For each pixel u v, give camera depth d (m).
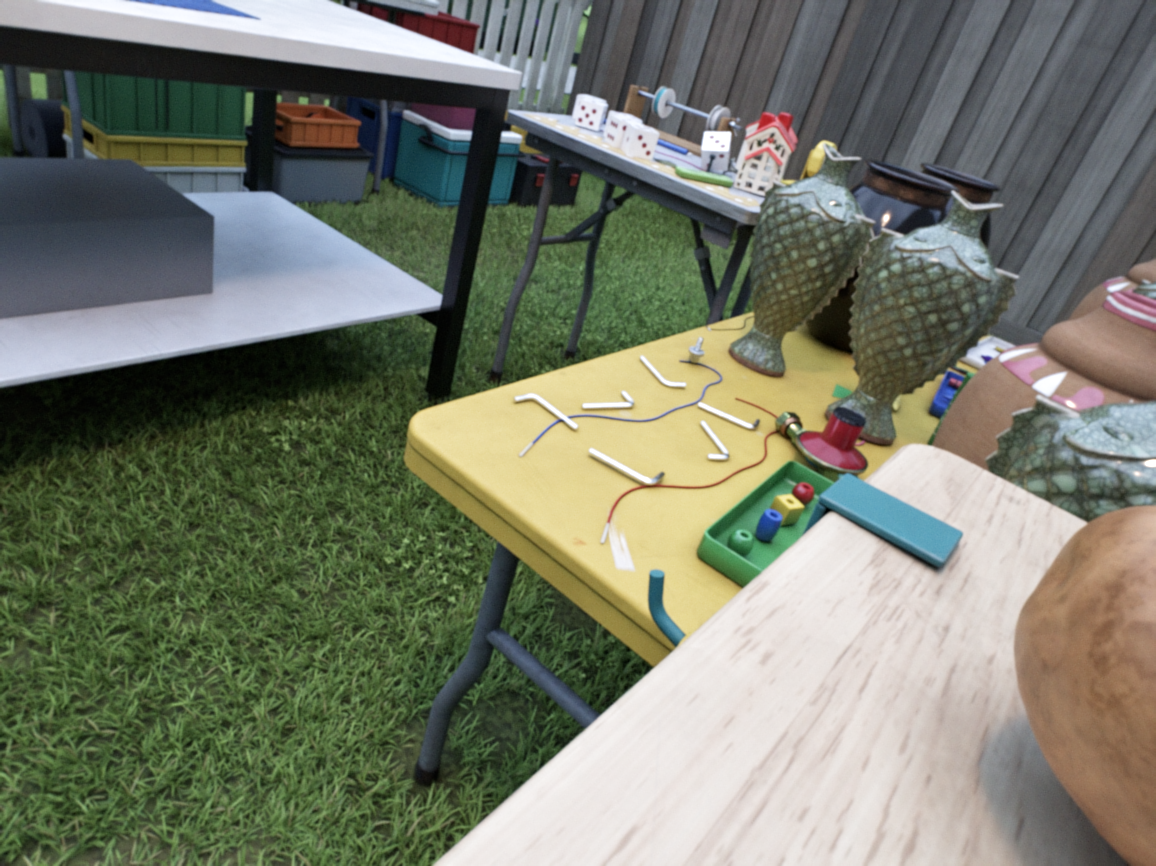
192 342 1.199
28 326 1.121
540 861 0.113
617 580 0.545
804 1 3.383
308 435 1.459
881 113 3.280
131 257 1.220
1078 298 2.987
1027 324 3.130
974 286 0.745
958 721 0.161
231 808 0.813
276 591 1.086
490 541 1.308
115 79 1.978
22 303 1.131
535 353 2.031
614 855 0.117
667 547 0.594
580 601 0.567
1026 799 0.147
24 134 2.331
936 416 0.983
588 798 0.124
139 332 1.185
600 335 2.221
